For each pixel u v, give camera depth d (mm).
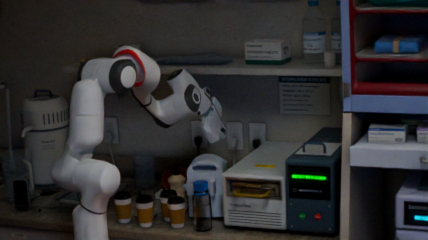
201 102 3095
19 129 3933
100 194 2623
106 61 2690
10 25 3831
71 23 3704
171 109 3004
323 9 3264
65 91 3790
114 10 3609
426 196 2647
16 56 3854
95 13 3648
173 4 3499
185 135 3606
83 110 2625
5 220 3256
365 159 2698
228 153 3548
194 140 3557
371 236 3101
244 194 2882
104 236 2710
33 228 3237
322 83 3325
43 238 3229
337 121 3339
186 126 3595
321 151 2893
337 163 2825
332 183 2805
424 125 2720
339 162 2850
